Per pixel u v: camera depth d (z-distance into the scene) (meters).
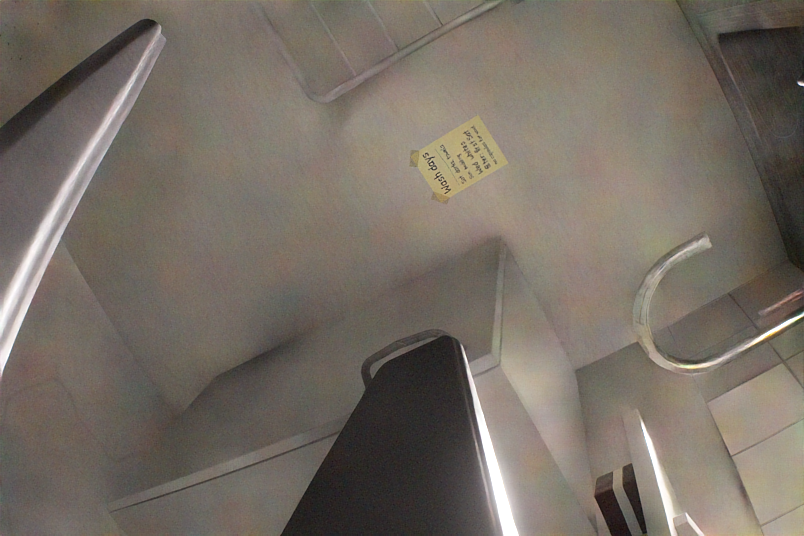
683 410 0.900
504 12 1.049
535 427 0.715
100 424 1.221
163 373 1.421
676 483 0.760
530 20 1.045
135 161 1.264
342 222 1.224
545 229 1.158
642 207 1.111
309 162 1.198
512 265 1.109
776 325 0.803
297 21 1.117
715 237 1.099
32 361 1.127
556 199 1.137
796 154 0.923
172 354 1.397
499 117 1.110
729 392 0.855
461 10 1.062
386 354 0.765
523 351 0.848
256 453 0.802
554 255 1.170
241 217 1.259
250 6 1.122
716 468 0.735
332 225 1.229
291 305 1.299
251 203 1.245
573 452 0.846
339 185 1.202
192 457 0.909
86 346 1.294
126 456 1.242
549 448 0.727
